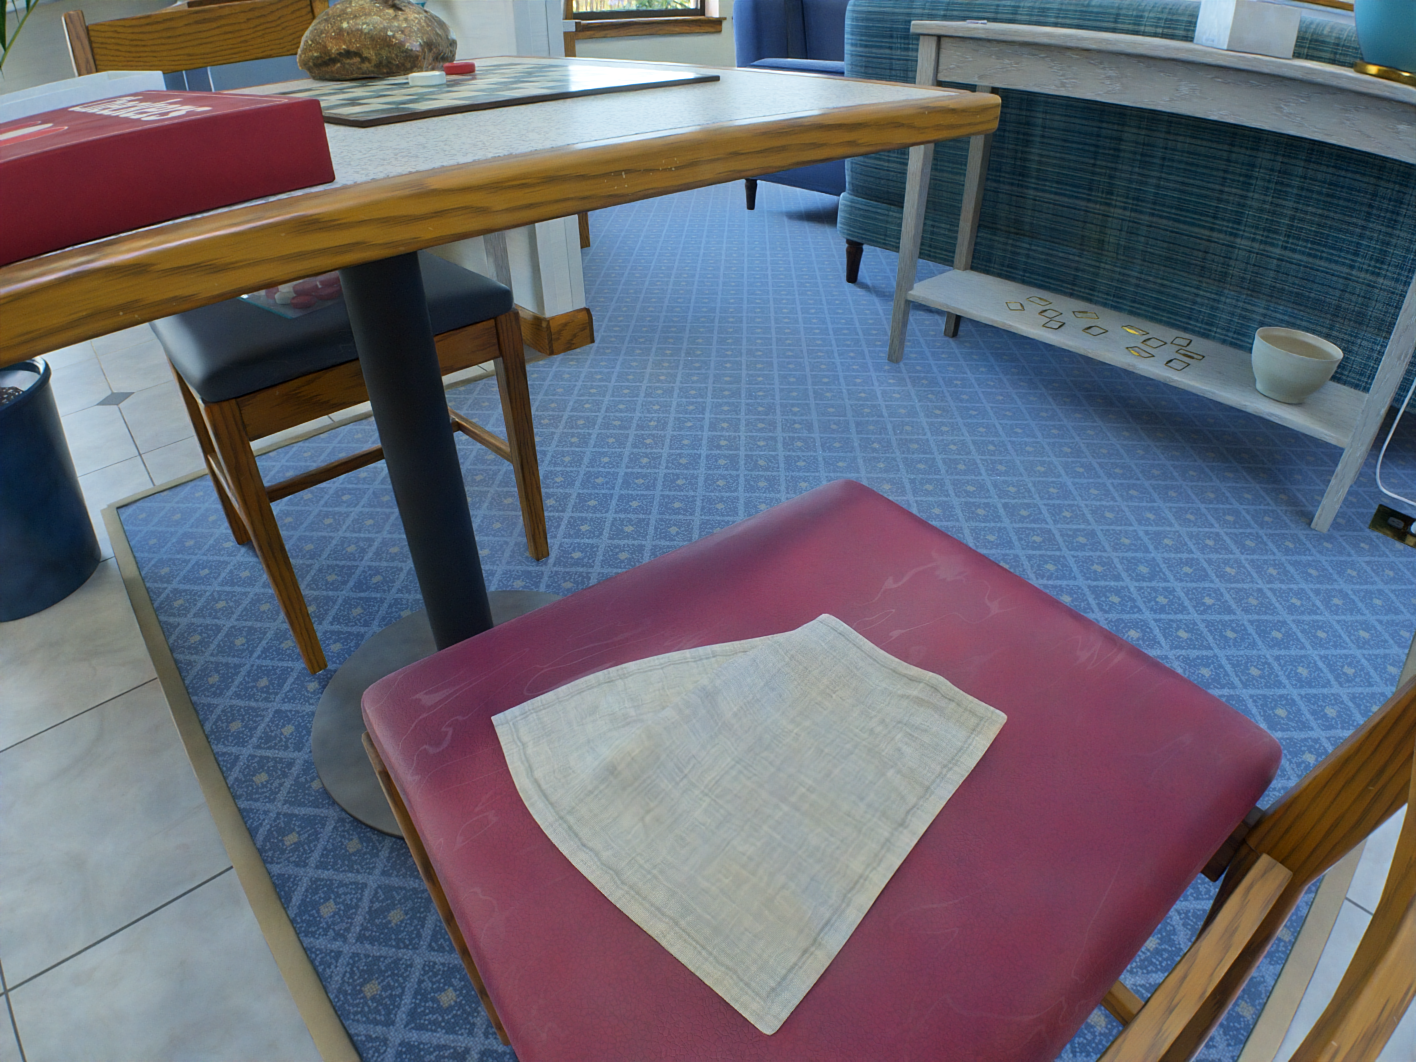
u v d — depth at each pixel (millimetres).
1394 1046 644
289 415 936
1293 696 1054
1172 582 1271
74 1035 679
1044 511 1447
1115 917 333
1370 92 1048
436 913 822
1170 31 1503
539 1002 310
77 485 1266
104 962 750
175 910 808
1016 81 1500
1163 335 1681
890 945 322
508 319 1087
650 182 424
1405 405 1374
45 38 2424
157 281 282
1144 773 392
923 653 467
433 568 889
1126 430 1708
